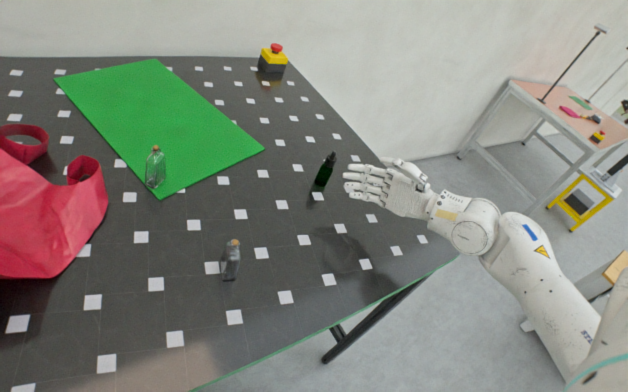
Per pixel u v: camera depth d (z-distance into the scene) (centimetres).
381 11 131.8
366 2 124.7
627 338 8.0
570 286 40.8
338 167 82.1
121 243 50.3
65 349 37.7
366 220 72.3
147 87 79.6
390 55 155.1
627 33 307.9
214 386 109.6
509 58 216.4
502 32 187.8
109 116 68.3
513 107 288.5
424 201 59.3
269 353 46.4
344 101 163.9
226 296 50.4
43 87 68.4
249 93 93.0
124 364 39.0
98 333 40.4
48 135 54.4
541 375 154.4
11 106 61.5
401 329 149.9
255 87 96.3
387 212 76.4
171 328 44.3
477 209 54.4
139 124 69.6
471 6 156.2
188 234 55.7
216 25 102.5
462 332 159.0
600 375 7.4
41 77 70.4
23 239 44.8
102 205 52.0
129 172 60.4
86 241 47.9
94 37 85.6
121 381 37.6
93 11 80.8
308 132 88.6
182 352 42.6
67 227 46.6
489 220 52.5
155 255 51.0
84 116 66.4
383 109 185.9
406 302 161.7
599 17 243.7
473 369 145.7
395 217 76.1
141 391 37.6
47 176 53.6
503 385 144.1
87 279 44.6
